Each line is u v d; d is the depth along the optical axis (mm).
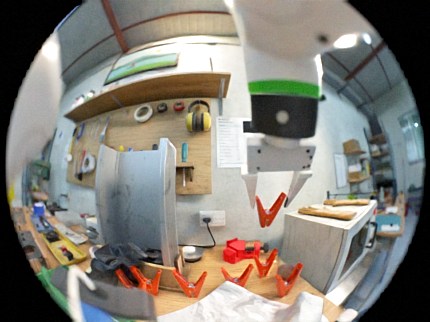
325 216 299
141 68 703
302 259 302
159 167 268
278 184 607
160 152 274
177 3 391
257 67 94
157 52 724
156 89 553
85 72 759
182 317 101
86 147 535
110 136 563
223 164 604
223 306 144
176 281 201
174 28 753
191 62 753
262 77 97
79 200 484
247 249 396
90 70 761
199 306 143
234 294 180
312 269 229
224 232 543
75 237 229
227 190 584
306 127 103
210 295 183
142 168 359
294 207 587
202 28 812
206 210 559
